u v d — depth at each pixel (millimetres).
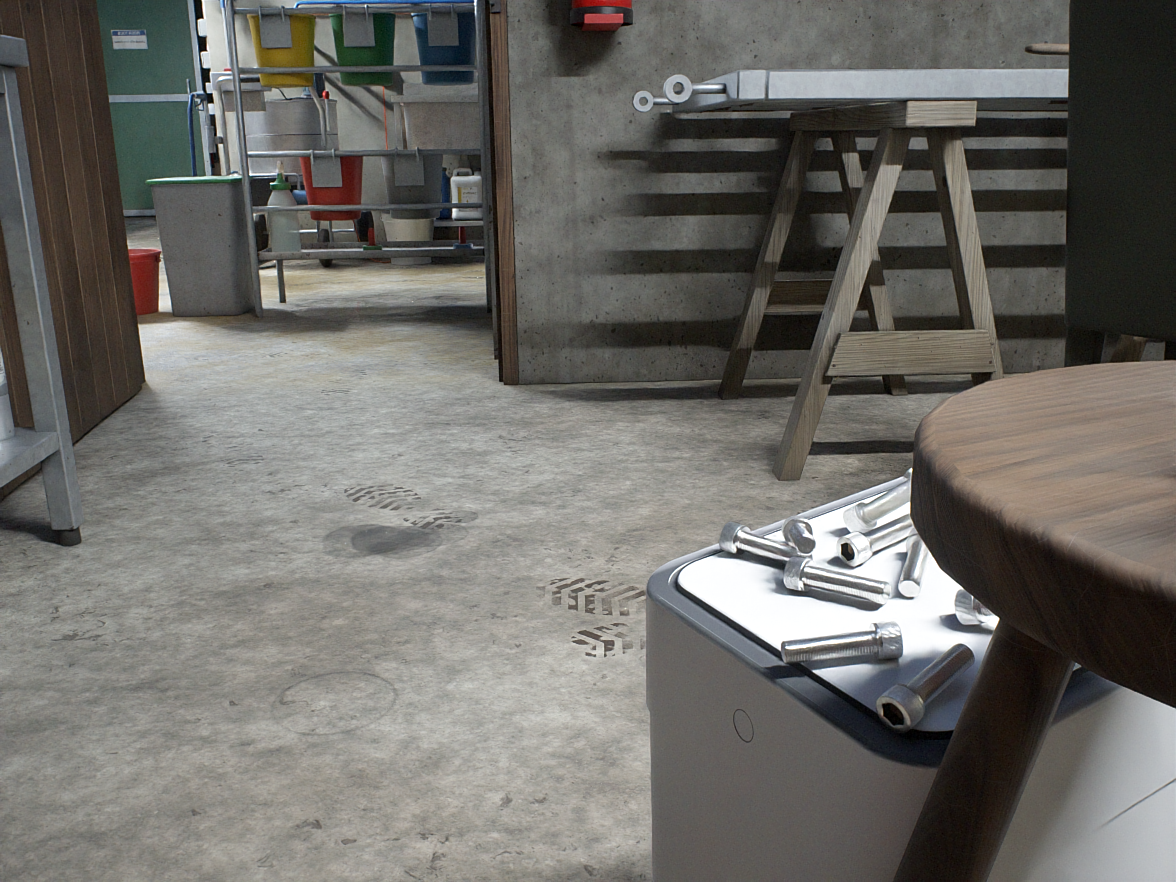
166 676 1303
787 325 2826
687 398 2664
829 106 2164
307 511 1882
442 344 3404
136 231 8024
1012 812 388
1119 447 315
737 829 556
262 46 3785
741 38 2613
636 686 1269
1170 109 1271
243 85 5199
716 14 2594
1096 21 1310
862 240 1897
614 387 2790
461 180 5833
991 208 2768
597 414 2520
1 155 1547
